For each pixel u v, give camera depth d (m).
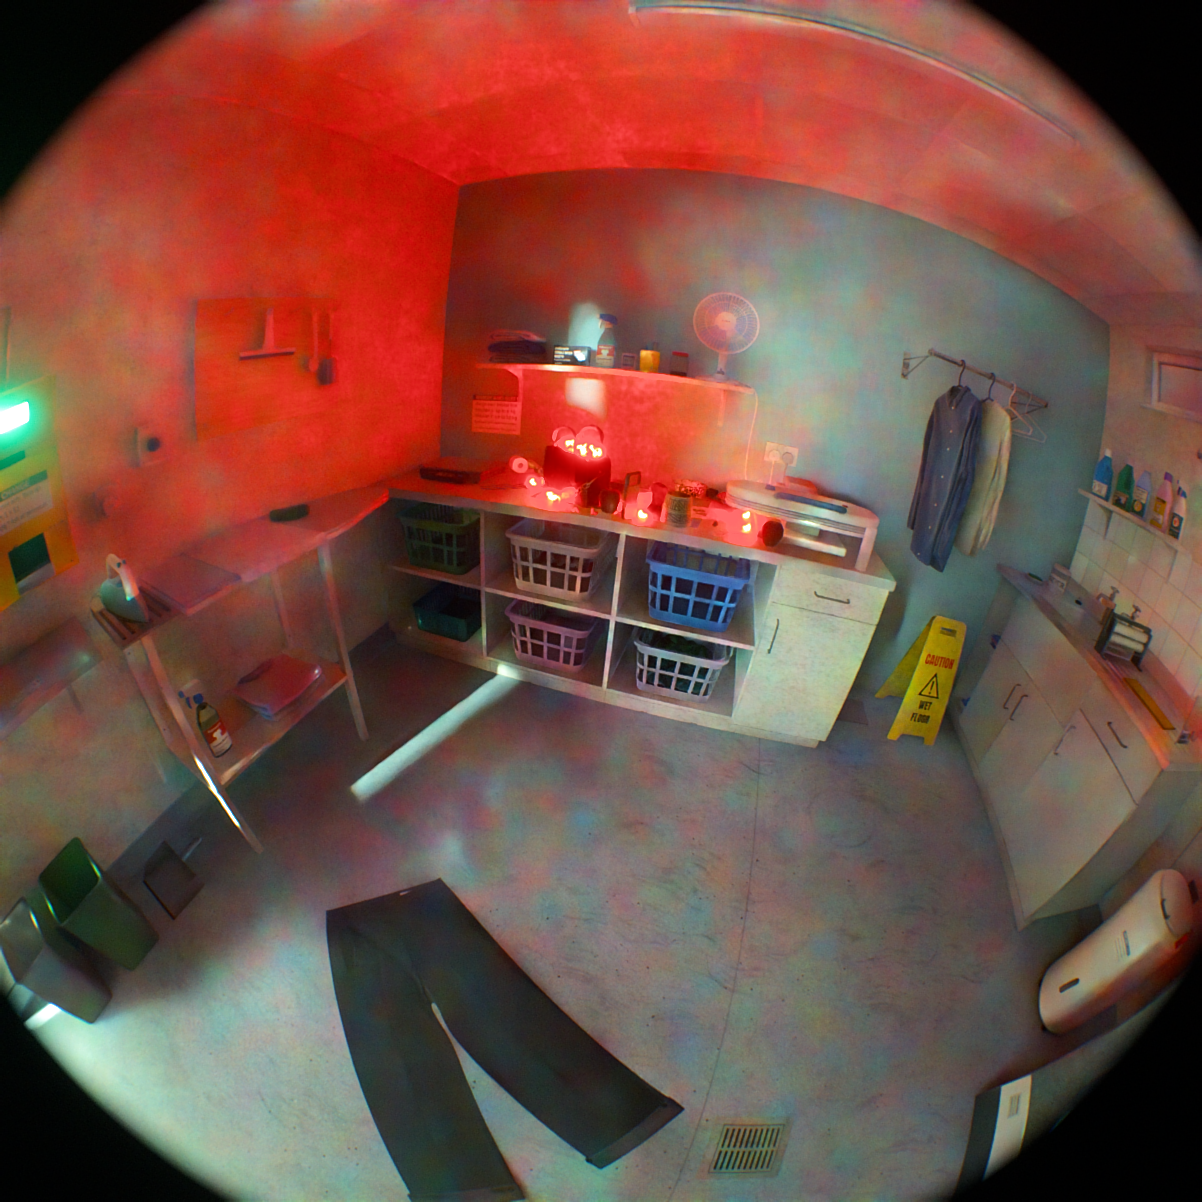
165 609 0.789
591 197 1.595
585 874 1.274
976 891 1.024
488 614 2.023
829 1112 0.458
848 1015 0.748
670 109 0.912
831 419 1.757
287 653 1.564
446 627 2.269
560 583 2.010
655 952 1.029
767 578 1.718
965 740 1.759
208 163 0.526
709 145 1.143
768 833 1.428
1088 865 0.593
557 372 2.041
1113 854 0.542
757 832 1.435
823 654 1.580
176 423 0.914
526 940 1.044
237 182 0.676
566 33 0.503
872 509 1.854
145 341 0.694
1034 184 0.431
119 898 0.543
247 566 0.980
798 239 1.436
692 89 0.758
